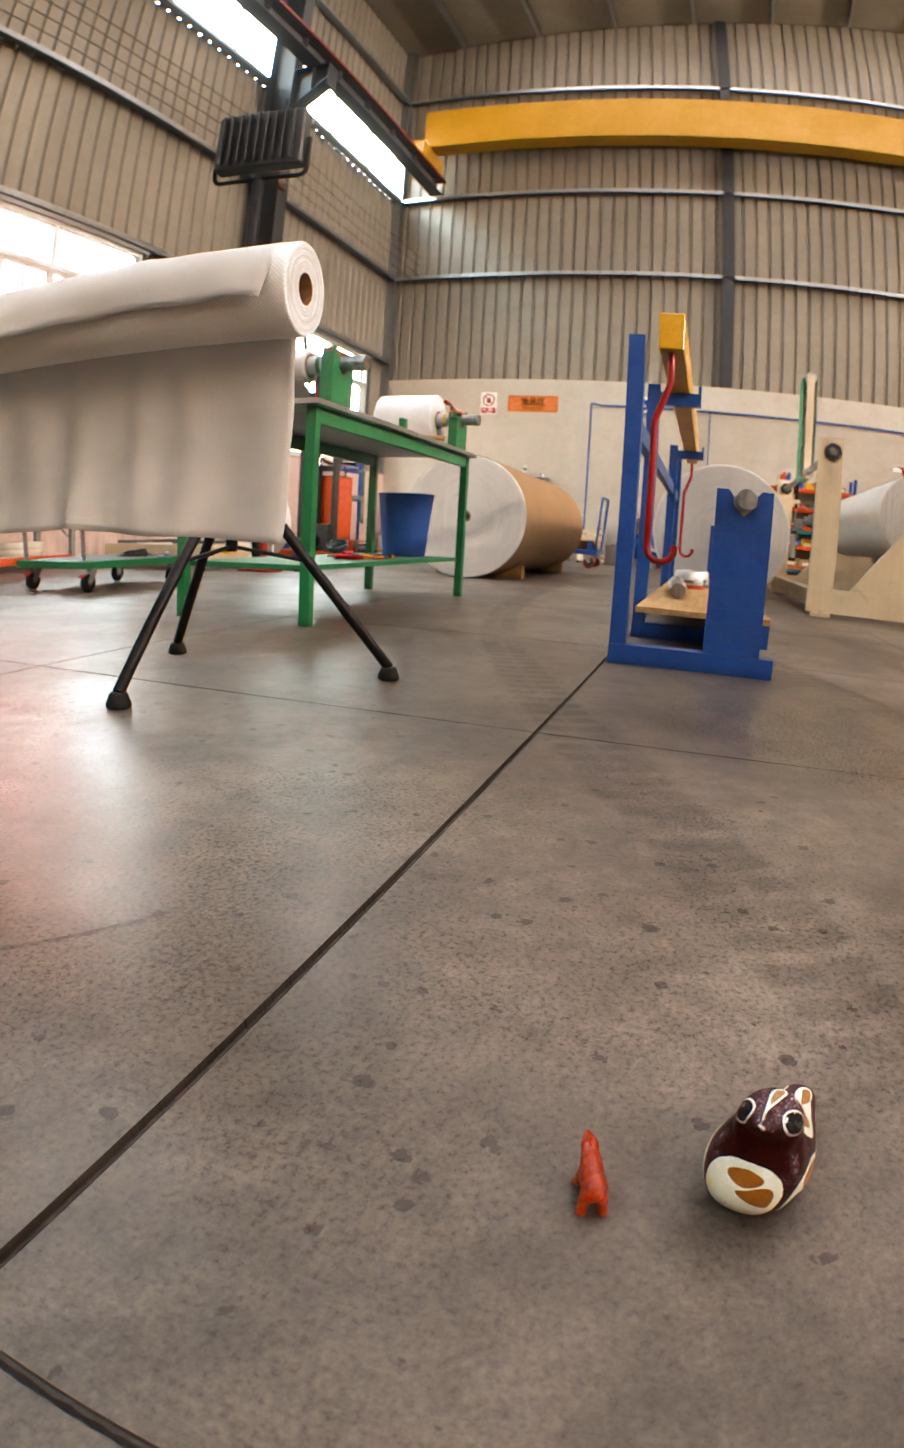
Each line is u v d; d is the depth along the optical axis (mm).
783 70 10054
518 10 10325
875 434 11108
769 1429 222
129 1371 241
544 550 6982
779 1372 254
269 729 1352
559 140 10950
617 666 2250
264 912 707
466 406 13140
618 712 1645
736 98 10496
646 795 1111
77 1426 202
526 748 1328
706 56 10412
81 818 886
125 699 1426
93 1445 194
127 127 6348
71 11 4898
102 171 6231
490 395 12965
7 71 4603
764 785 1181
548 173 11886
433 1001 585
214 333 952
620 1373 266
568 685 1913
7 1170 349
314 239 10448
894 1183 373
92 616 2811
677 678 2113
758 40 10028
